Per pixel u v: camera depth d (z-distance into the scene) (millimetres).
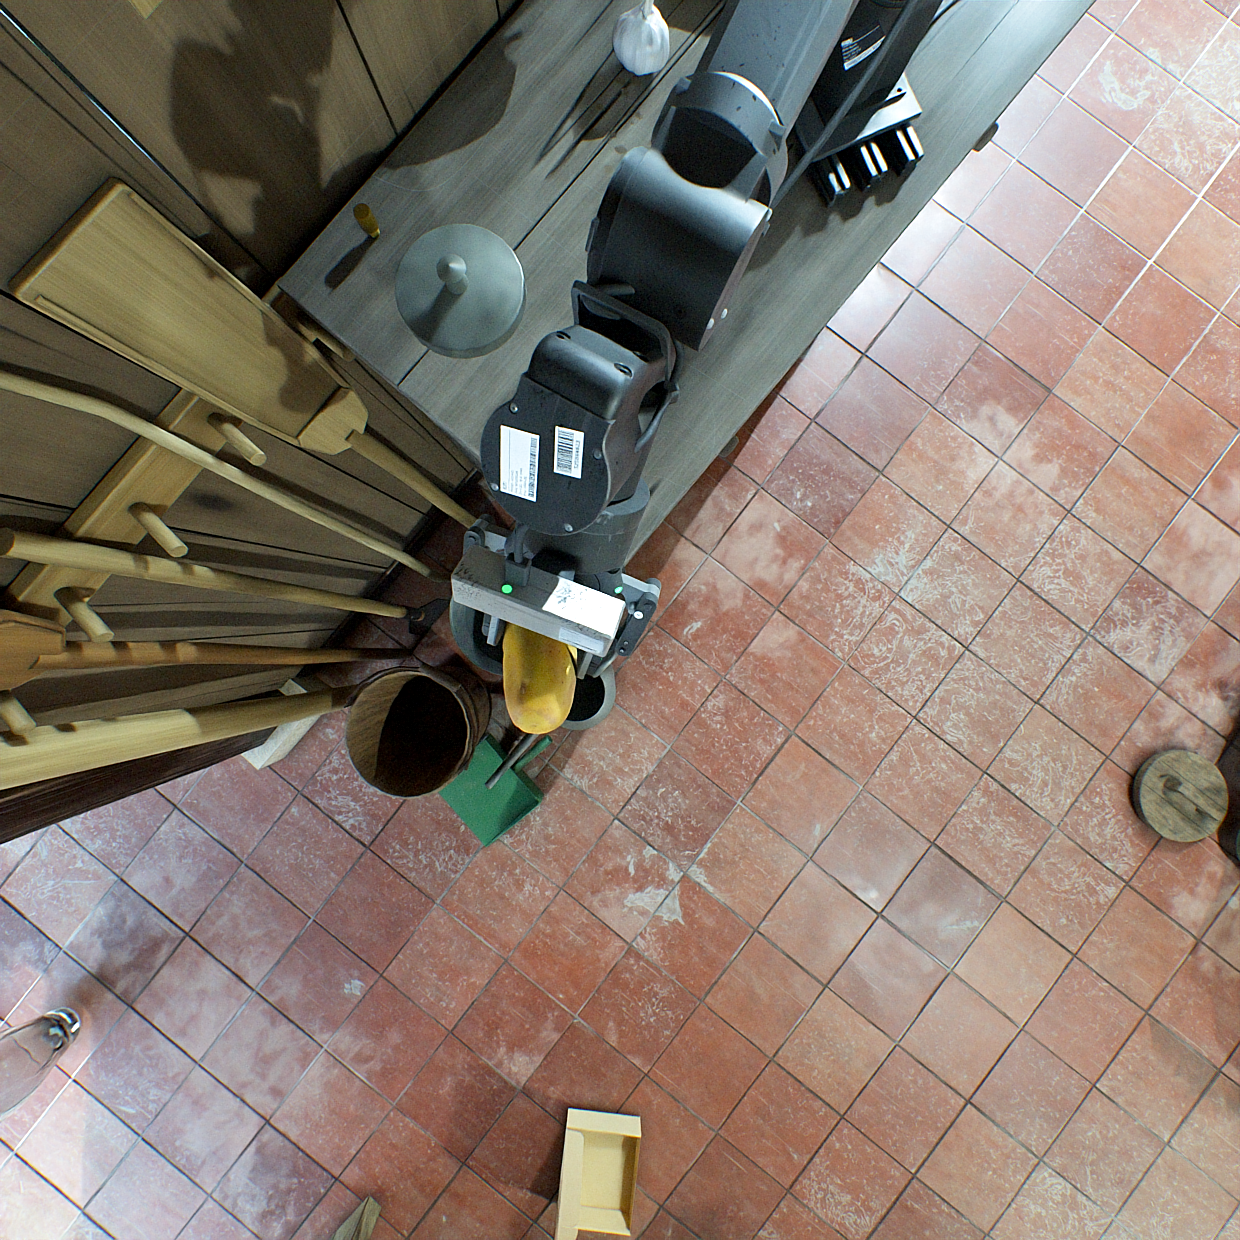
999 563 1350
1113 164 1391
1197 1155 1292
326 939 1315
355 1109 1298
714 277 177
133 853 1324
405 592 1348
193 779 1331
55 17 308
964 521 1354
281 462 719
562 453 182
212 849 1324
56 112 334
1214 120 1396
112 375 467
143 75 355
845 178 502
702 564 1351
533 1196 1290
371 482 944
